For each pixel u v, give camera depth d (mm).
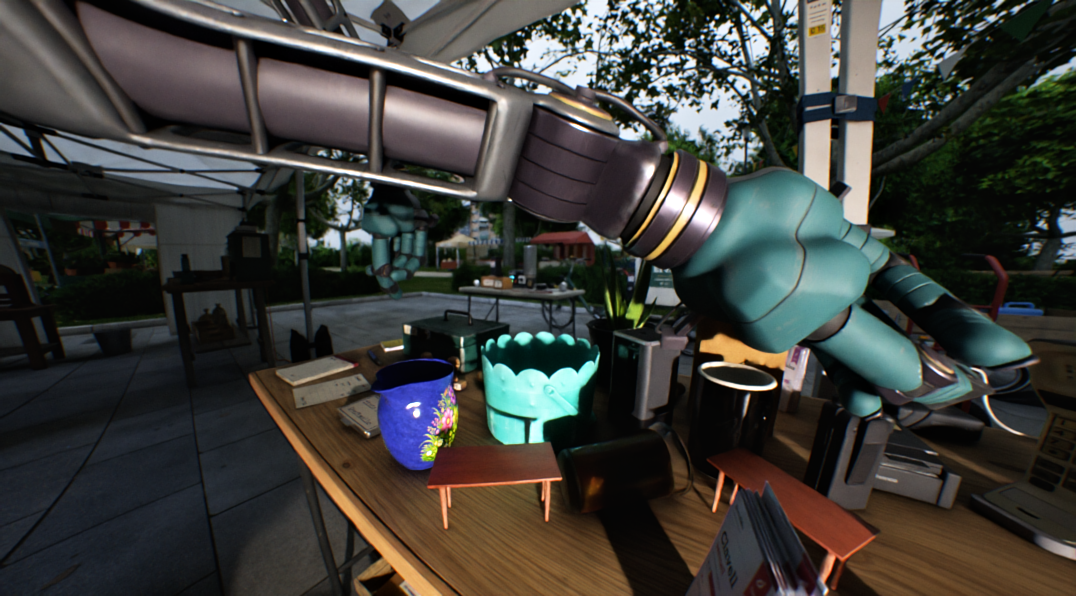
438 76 135
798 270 145
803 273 144
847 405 183
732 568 136
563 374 347
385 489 296
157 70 106
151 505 904
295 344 2145
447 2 971
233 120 131
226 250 3215
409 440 303
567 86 173
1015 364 123
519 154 184
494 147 168
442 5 987
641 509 274
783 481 221
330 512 1006
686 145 17721
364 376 610
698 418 330
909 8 4919
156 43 103
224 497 993
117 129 111
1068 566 196
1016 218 13618
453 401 344
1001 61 2836
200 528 843
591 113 171
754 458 255
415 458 312
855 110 442
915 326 1905
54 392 1701
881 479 258
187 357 1917
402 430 300
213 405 1705
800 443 361
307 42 112
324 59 132
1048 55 2671
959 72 2913
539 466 258
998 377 2096
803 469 310
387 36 1169
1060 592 180
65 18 93
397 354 769
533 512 274
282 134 145
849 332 152
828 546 157
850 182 479
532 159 183
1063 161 10799
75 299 3518
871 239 189
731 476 234
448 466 255
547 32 5994
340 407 445
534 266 2862
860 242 190
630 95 5670
